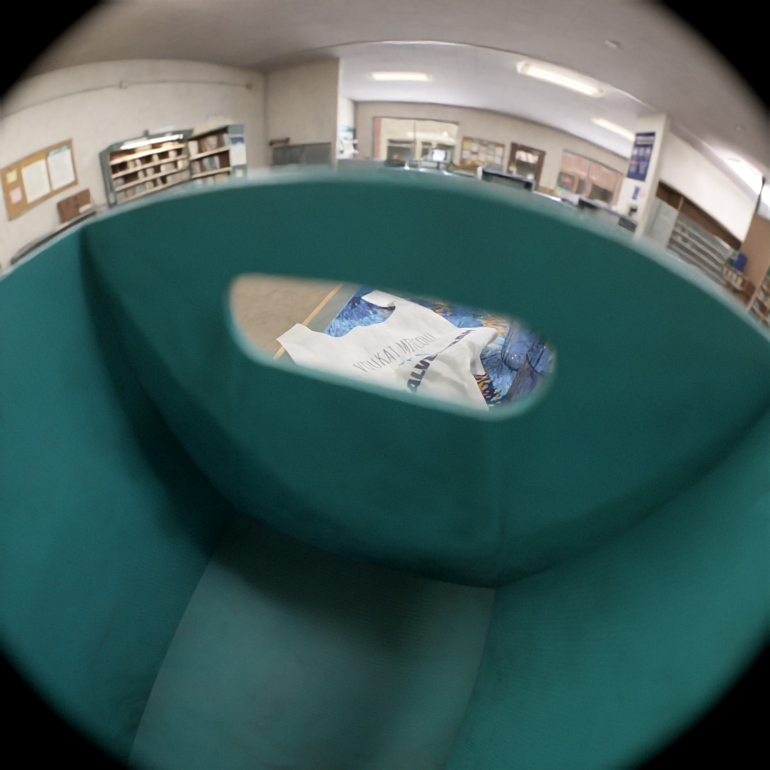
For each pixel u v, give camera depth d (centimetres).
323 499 14.9
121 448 12.6
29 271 5.4
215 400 11.7
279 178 5.2
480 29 130.9
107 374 11.4
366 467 11.3
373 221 5.4
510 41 140.5
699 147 135.6
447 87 390.1
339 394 9.0
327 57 249.4
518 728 6.4
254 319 191.6
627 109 183.3
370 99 571.2
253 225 6.1
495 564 15.8
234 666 13.7
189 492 18.9
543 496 9.6
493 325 53.9
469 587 21.2
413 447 9.7
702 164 161.1
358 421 9.6
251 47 169.7
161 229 6.7
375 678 14.7
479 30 133.7
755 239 109.6
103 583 9.3
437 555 16.6
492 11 89.6
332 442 10.8
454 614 19.3
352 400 9.0
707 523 5.3
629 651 5.2
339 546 21.0
